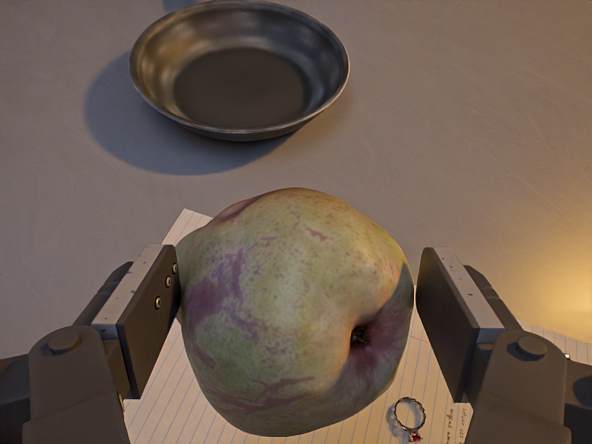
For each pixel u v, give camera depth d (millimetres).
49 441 55
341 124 400
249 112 393
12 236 308
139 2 497
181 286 128
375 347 118
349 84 435
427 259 115
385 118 409
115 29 463
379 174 366
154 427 242
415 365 273
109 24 467
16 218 316
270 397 102
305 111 398
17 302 280
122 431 56
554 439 56
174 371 261
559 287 313
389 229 333
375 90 432
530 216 350
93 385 69
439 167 376
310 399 101
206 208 333
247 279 105
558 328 294
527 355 75
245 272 106
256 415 109
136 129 378
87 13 476
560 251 332
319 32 426
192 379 259
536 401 67
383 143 389
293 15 437
